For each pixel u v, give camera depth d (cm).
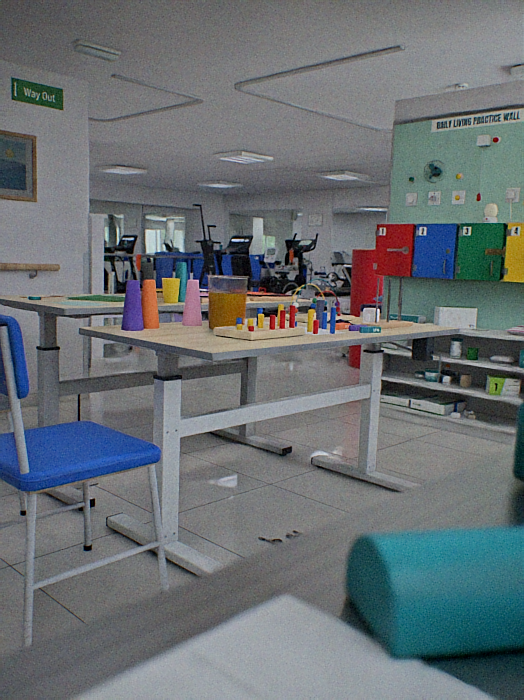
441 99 423.4
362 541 36.2
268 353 195.7
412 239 421.2
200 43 464.7
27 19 429.6
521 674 31.9
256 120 714.8
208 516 255.7
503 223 378.5
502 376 386.0
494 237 382.8
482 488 58.7
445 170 420.3
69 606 186.9
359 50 466.9
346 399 283.2
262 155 936.9
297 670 31.5
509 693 30.5
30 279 416.0
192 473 305.8
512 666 32.6
